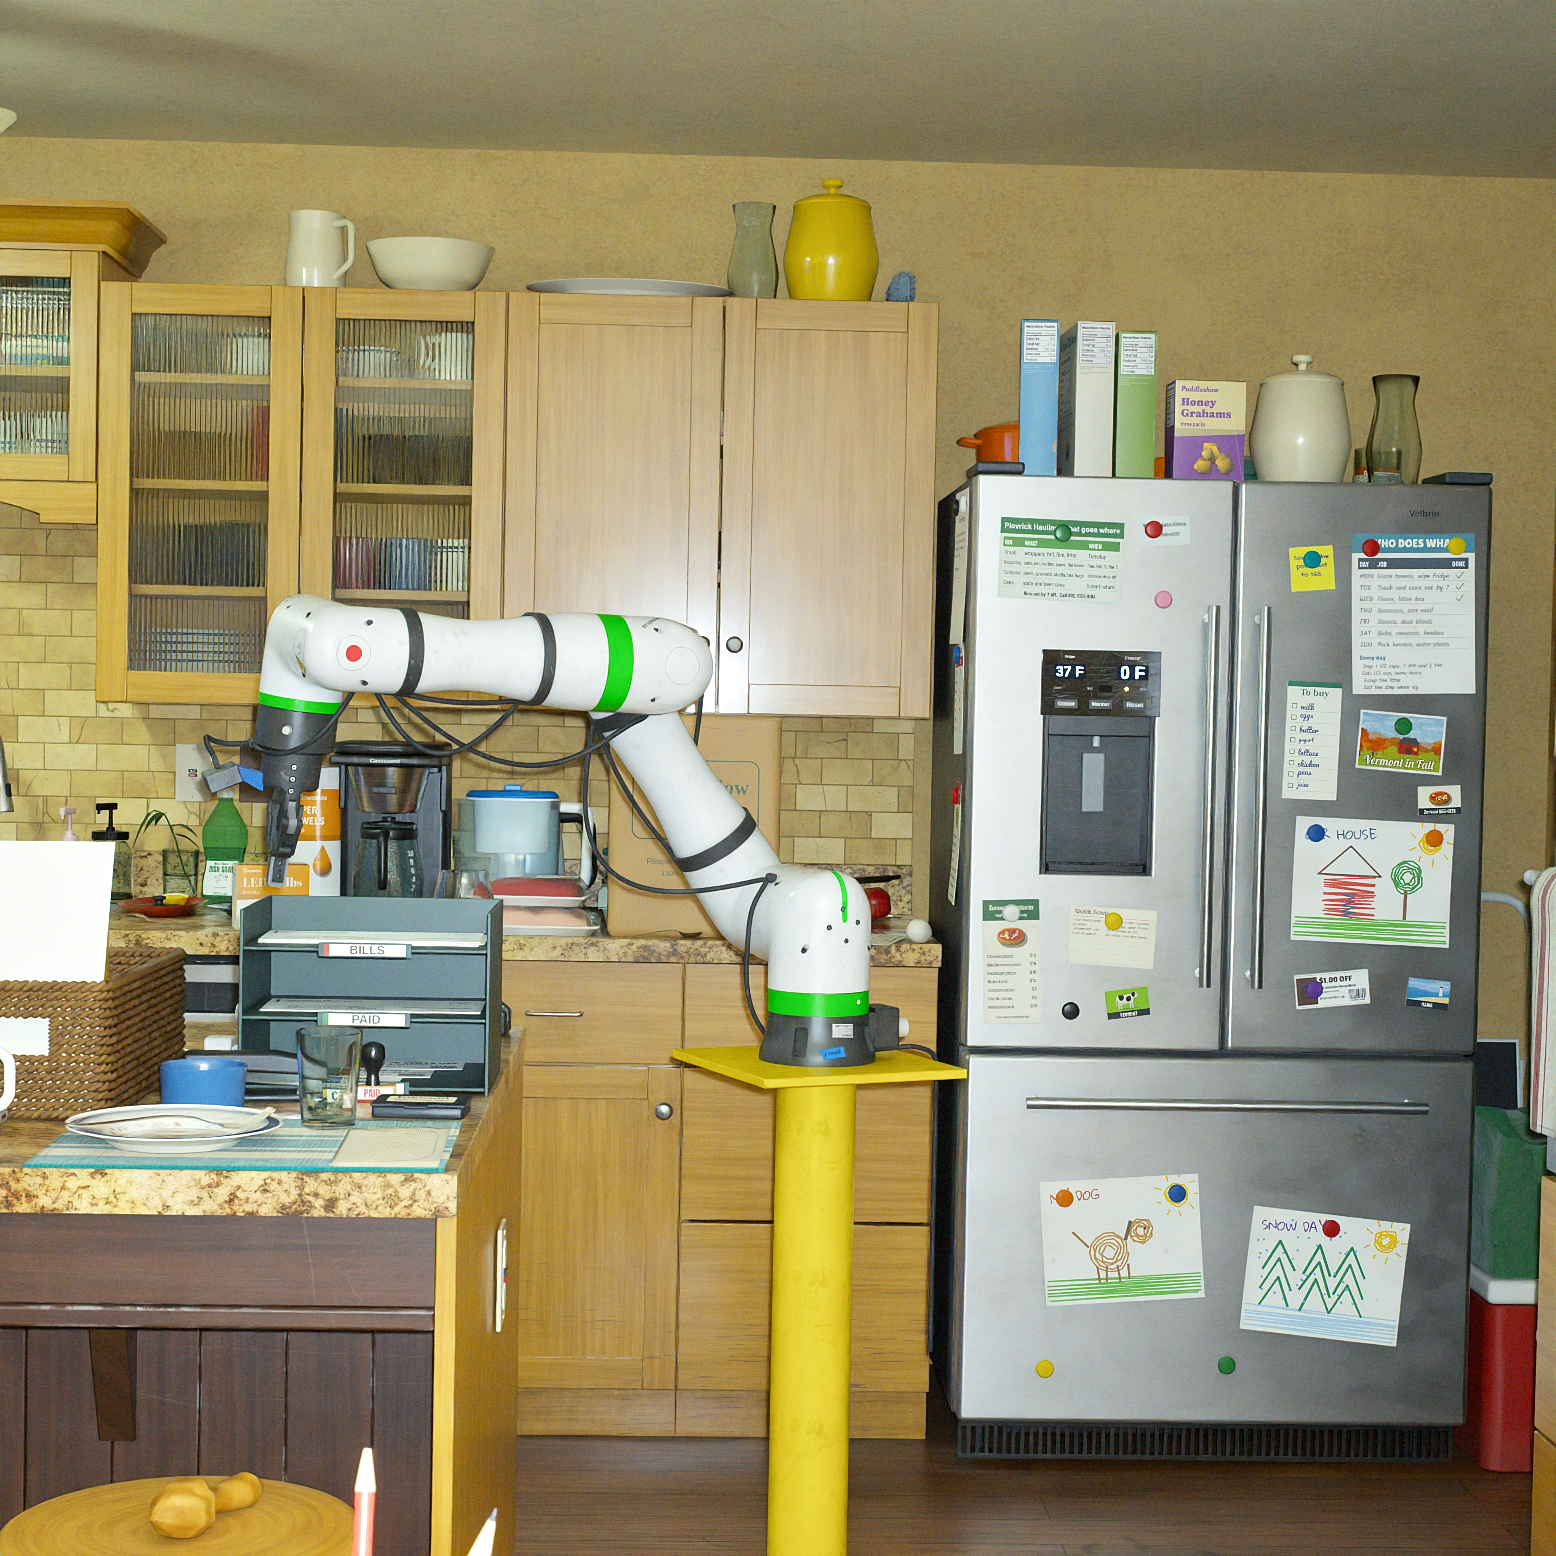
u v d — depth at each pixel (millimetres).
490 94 4827
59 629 5317
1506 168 5305
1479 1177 4823
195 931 4717
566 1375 4784
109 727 5327
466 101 4889
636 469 5011
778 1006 3500
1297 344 5394
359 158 5316
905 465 5022
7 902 2734
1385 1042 4663
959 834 4775
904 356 5022
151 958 3013
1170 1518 4437
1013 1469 4700
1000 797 4626
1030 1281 4655
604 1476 4608
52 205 4915
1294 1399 4678
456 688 3274
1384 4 4081
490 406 4991
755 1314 4793
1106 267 5375
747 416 5009
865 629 5036
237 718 5335
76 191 5299
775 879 3554
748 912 3575
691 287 5058
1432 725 4648
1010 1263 4652
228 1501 2361
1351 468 5405
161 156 5302
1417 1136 4671
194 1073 2700
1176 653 4629
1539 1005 3311
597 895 5359
